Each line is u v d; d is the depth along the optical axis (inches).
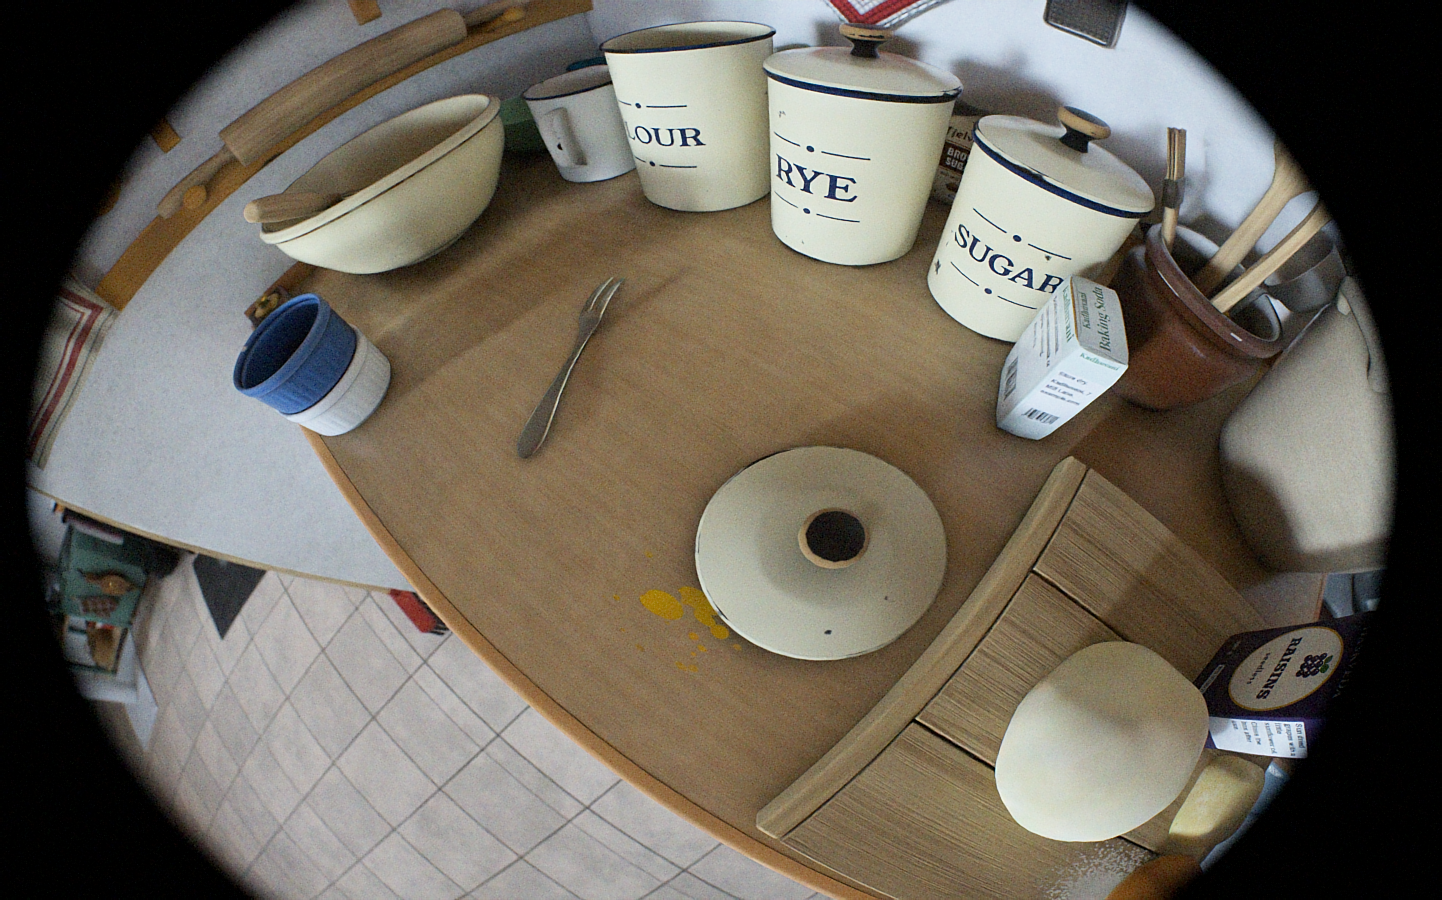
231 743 36.90
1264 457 6.69
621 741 7.98
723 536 8.95
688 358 11.33
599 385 11.26
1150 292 7.16
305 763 36.55
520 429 10.97
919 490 9.05
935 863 5.63
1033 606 7.55
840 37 11.47
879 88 6.54
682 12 13.11
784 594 8.26
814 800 6.57
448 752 37.81
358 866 30.24
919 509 8.82
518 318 12.51
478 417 11.25
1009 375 9.71
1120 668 5.57
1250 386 9.55
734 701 8.17
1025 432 9.45
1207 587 6.96
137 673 40.46
